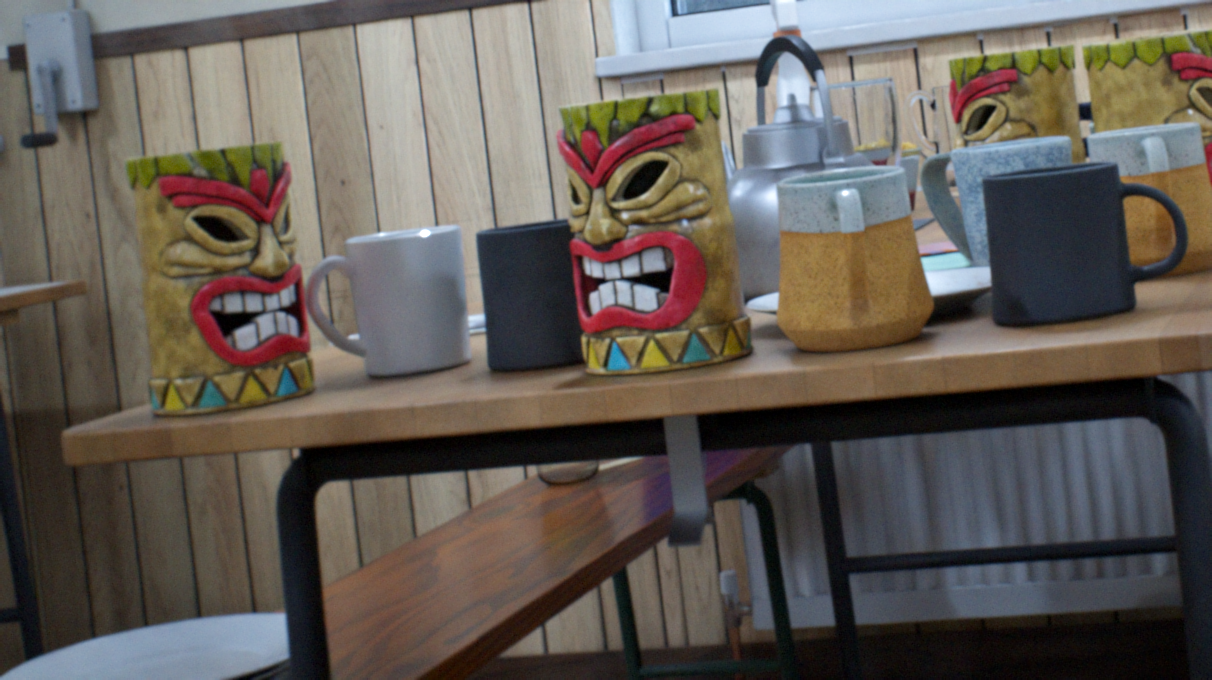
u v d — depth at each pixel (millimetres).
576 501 2617
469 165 3487
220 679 1651
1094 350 1266
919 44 3301
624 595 3005
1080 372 1268
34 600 3336
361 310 1536
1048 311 1373
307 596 1592
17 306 3299
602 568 2281
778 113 1781
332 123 3543
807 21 3441
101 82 3644
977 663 3307
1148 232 1568
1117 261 1386
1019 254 1382
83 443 1424
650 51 3379
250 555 3607
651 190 1367
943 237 2201
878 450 3236
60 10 3657
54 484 3693
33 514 3706
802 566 3271
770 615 3284
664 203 1368
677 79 3397
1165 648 3236
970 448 3201
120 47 3626
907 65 3307
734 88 3375
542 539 2405
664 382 1329
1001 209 1390
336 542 3567
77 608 3690
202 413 1441
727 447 1522
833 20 3430
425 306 1527
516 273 1464
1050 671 3280
